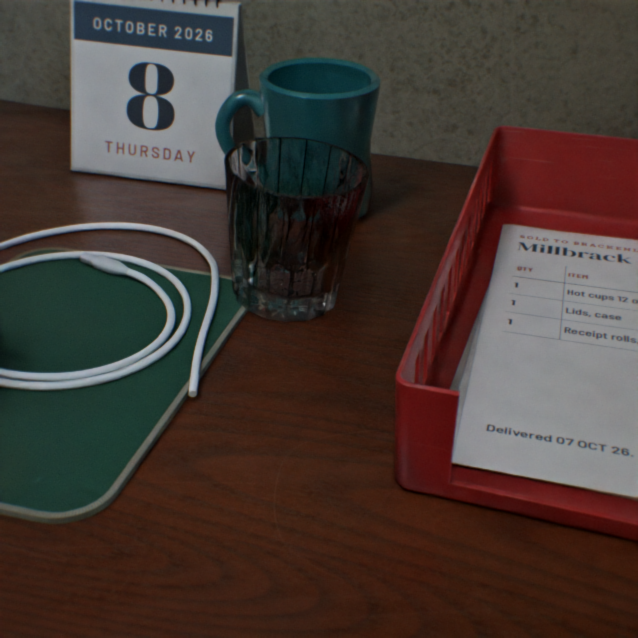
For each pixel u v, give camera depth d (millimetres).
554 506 445
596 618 406
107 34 748
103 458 477
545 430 501
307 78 726
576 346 570
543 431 500
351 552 432
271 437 500
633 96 766
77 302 603
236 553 430
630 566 432
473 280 640
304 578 419
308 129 668
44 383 521
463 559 431
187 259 663
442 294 545
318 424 510
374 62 808
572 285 632
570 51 762
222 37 732
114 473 468
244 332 585
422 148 833
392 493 466
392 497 463
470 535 444
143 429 497
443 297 546
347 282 642
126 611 402
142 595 409
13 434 491
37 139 837
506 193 734
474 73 790
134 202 738
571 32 755
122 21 744
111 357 552
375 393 535
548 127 795
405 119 825
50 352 555
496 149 716
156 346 557
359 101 665
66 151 817
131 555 428
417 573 423
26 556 427
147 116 758
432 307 505
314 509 455
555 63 769
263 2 810
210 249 676
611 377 543
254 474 475
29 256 651
